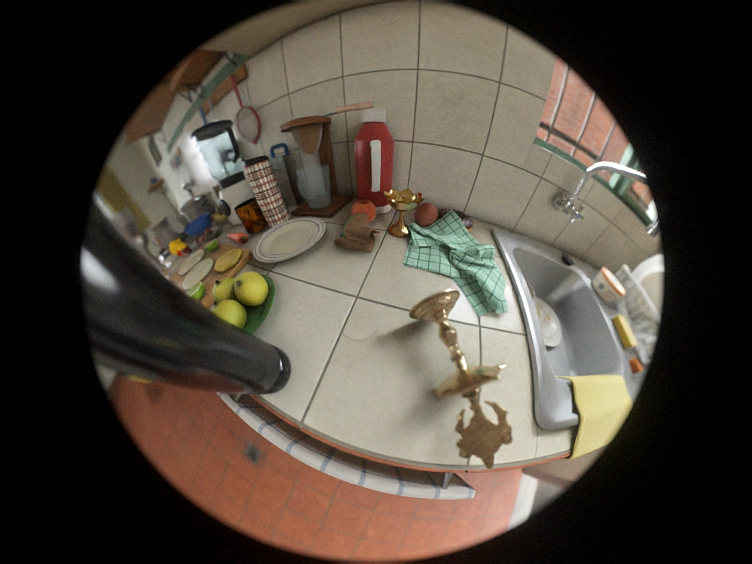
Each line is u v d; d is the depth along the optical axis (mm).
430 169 355
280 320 201
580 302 234
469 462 77
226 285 178
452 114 221
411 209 273
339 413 126
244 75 153
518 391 118
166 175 598
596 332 156
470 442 79
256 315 199
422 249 299
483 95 155
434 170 353
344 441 105
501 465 63
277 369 128
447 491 65
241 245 341
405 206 263
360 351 176
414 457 91
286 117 301
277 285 245
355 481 84
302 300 225
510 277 248
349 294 234
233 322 154
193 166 495
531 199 285
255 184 266
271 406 123
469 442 79
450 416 117
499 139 219
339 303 222
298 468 437
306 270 268
